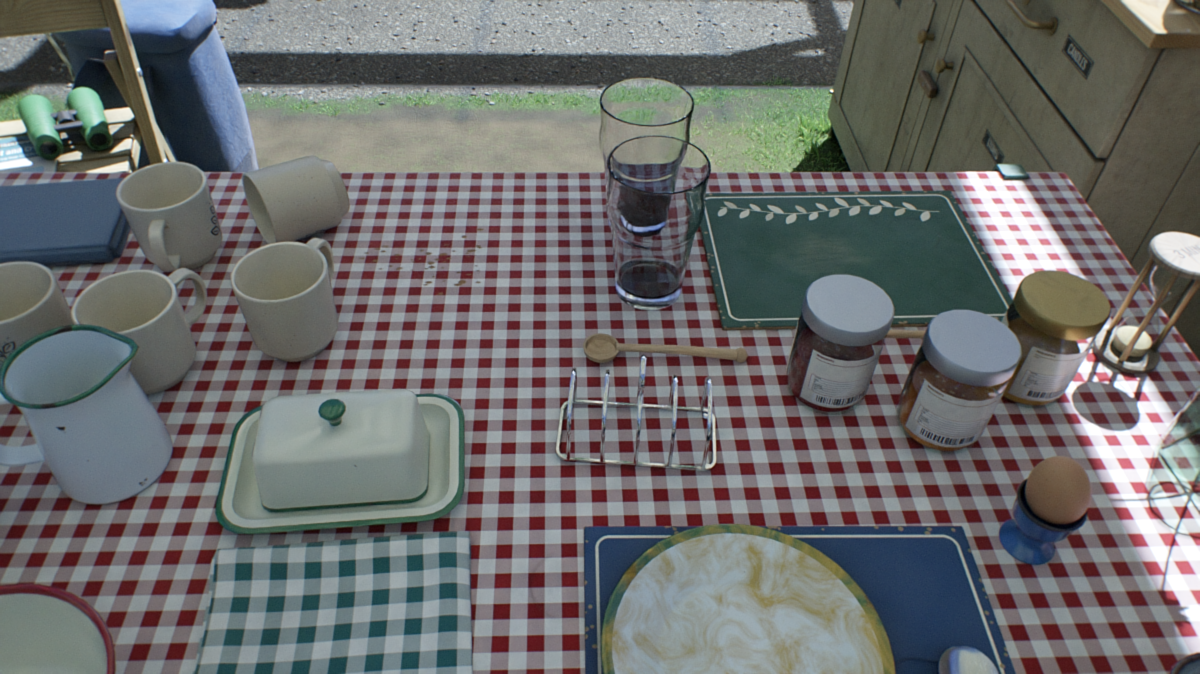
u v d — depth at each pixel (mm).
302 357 815
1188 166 1236
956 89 1648
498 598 658
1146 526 716
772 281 910
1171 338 872
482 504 716
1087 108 1243
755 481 738
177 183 909
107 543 682
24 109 1563
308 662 615
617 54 2805
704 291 905
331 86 2622
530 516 709
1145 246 1336
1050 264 948
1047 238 980
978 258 945
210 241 897
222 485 704
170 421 768
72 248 897
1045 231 989
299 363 820
